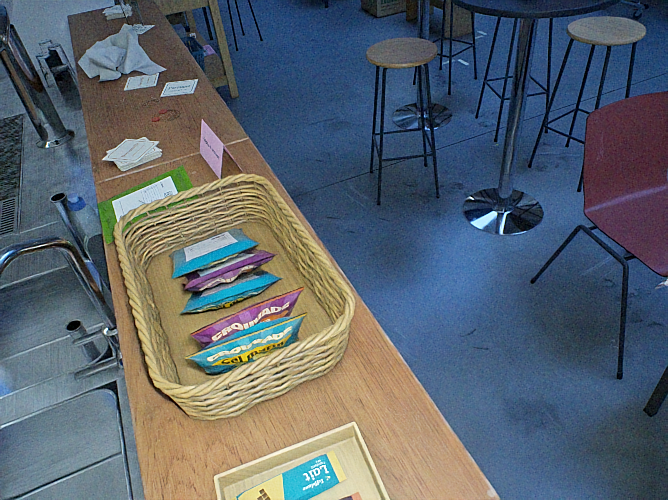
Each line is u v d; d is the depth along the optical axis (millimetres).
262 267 862
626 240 1775
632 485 1606
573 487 1618
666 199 1931
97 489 1010
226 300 670
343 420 645
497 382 1924
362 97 3836
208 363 578
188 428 657
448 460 594
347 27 5025
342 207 2833
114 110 1409
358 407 657
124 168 1158
